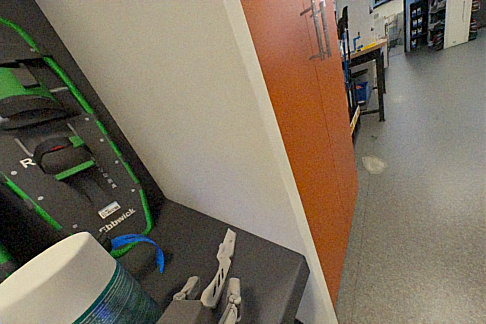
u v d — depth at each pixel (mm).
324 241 573
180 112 251
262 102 162
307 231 233
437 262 691
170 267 306
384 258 771
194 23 156
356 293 698
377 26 4361
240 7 143
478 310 548
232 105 179
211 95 191
